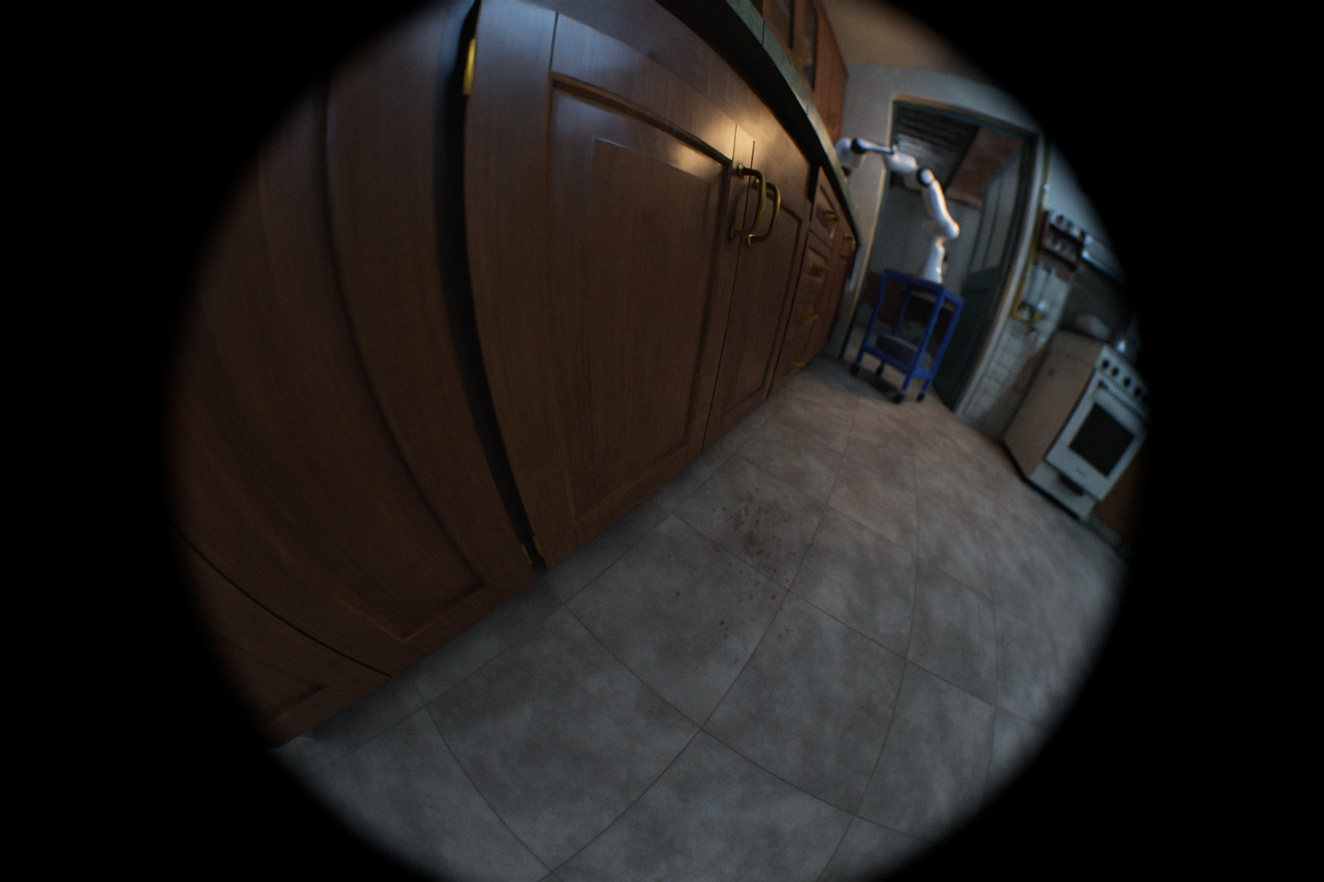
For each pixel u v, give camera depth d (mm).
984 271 1090
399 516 177
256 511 78
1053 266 521
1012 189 578
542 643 381
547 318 215
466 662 326
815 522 631
